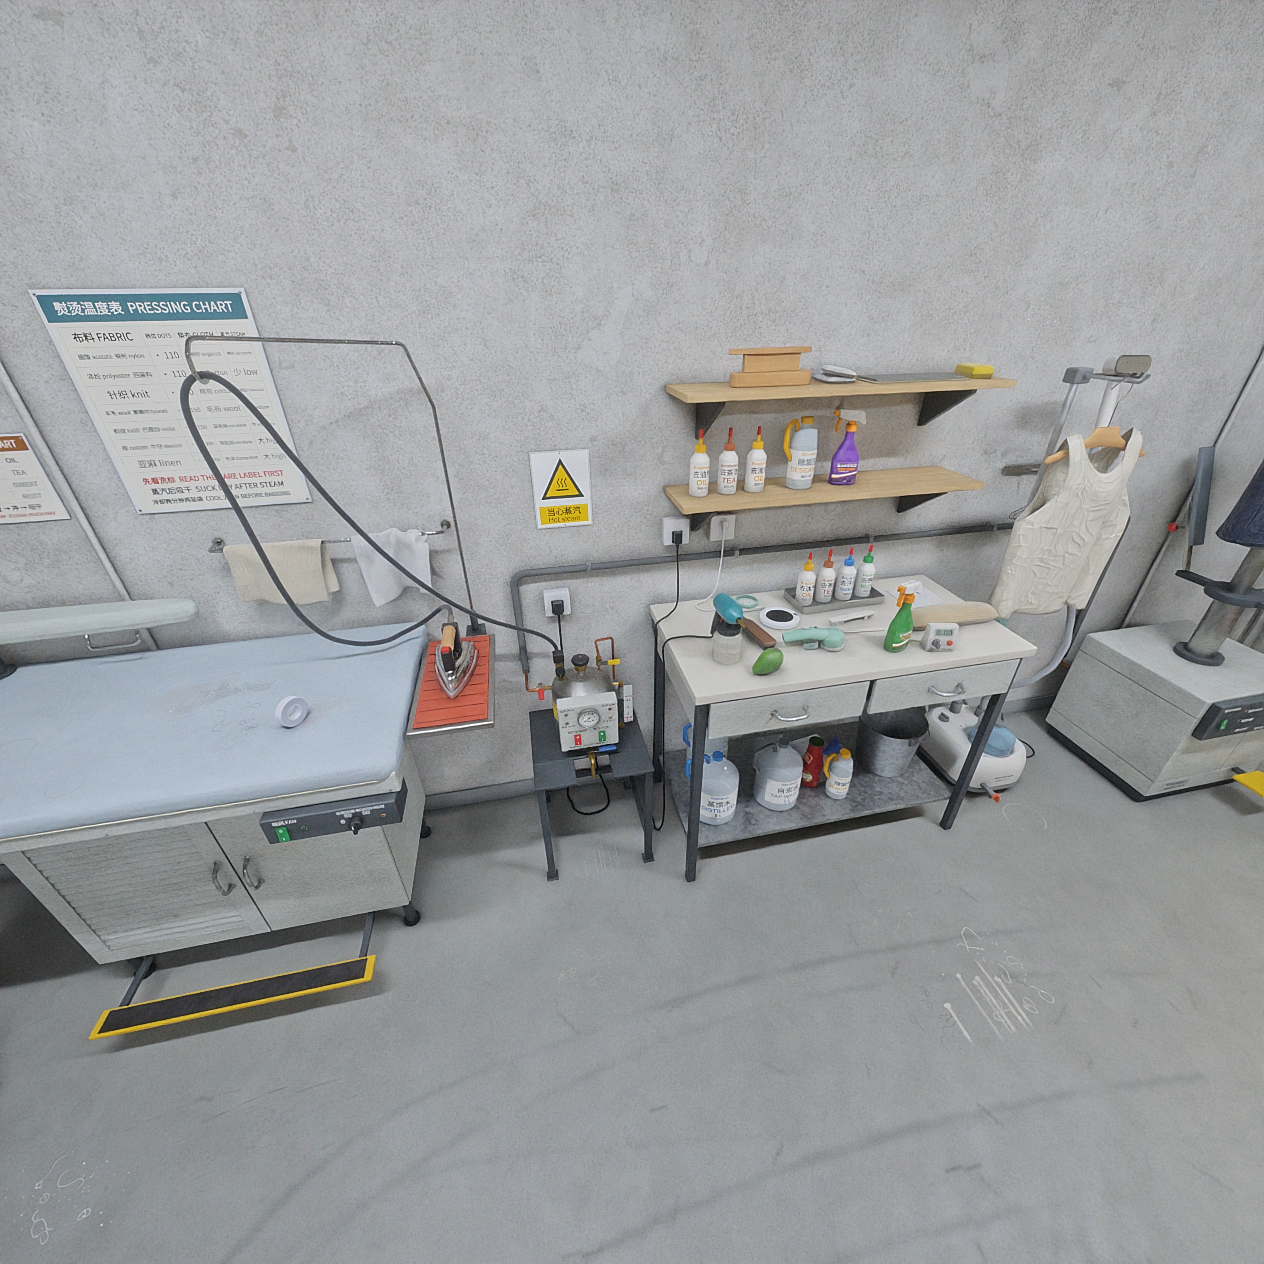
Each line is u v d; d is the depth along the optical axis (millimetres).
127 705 1425
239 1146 1363
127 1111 1425
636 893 1931
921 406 1823
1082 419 1976
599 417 1629
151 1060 1521
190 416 1139
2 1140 1378
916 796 2084
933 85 1393
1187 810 2210
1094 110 1495
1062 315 1766
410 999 1646
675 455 1734
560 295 1454
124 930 1558
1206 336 1911
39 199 1171
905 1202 1263
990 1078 1461
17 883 1996
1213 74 1511
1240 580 2009
